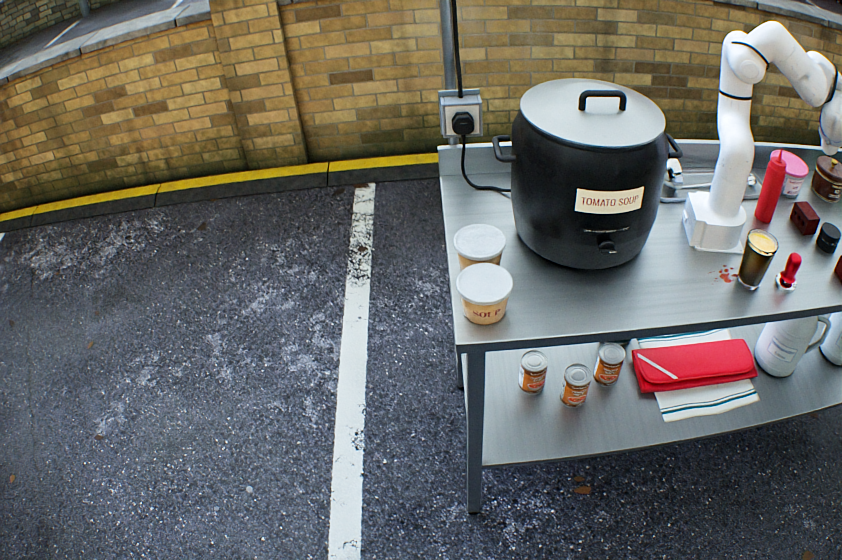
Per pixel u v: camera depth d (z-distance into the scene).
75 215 3.053
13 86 2.610
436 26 2.614
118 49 2.571
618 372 1.558
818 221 1.164
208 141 3.026
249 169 3.170
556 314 1.092
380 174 2.976
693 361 1.575
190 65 2.692
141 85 2.742
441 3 1.155
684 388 1.538
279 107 2.846
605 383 1.582
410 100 2.904
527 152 1.046
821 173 1.265
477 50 2.706
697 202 1.190
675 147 1.088
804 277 1.094
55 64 2.567
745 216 1.145
